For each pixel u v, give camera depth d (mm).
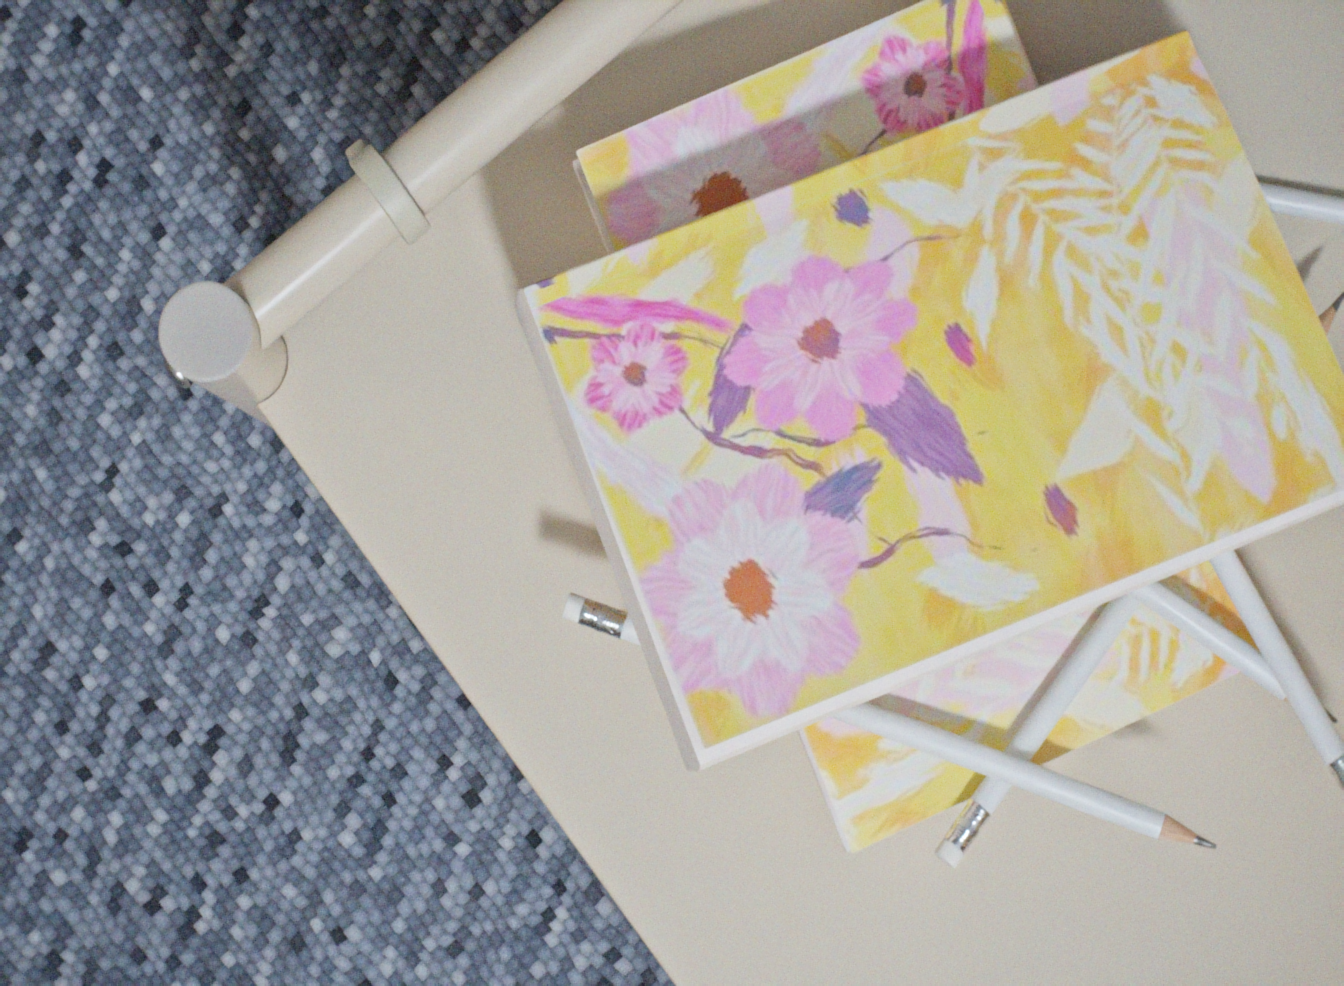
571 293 955
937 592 932
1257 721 1029
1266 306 960
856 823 988
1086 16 1038
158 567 1531
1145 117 976
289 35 1541
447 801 1527
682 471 941
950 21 1009
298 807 1527
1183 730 1029
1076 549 937
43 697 1529
